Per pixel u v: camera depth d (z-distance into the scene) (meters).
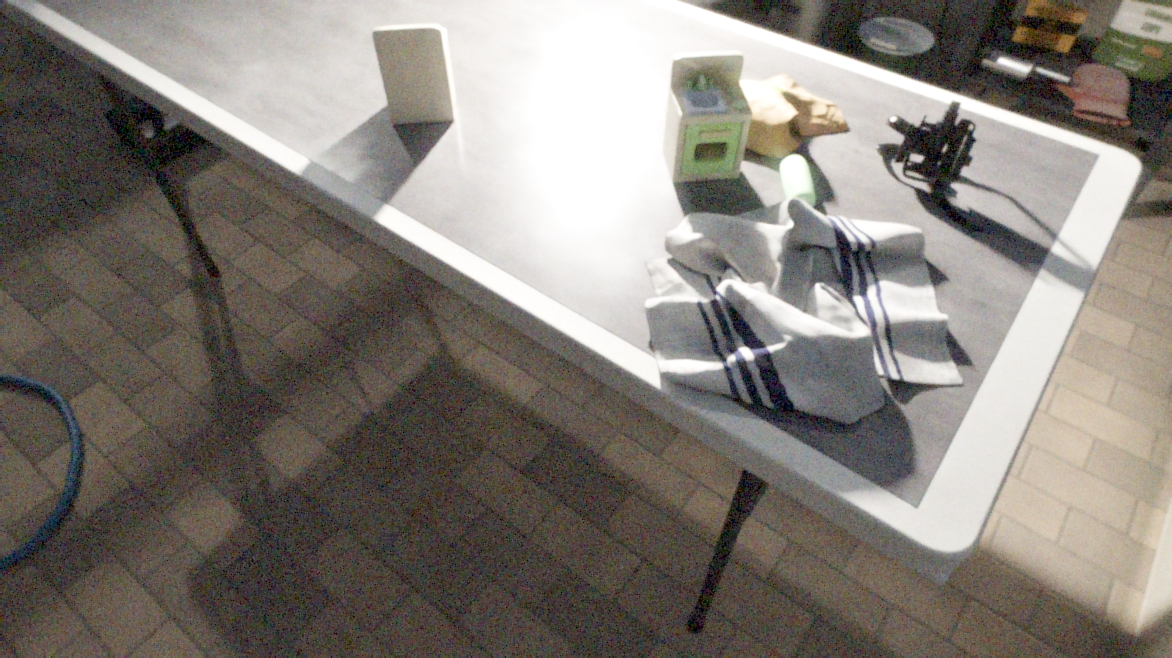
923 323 0.698
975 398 0.661
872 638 1.235
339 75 1.024
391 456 1.467
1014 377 0.677
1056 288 0.752
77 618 1.255
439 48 0.869
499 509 1.391
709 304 0.675
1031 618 1.257
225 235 1.902
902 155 0.845
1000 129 0.937
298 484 1.425
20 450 1.474
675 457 1.466
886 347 0.686
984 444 0.629
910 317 0.700
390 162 0.891
